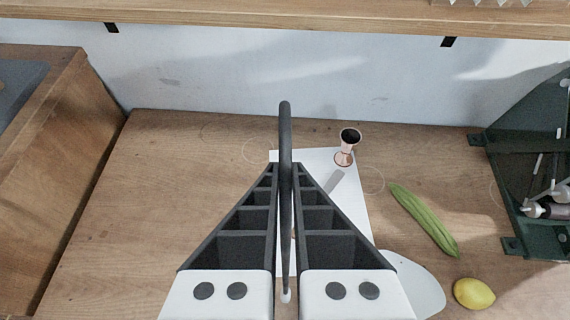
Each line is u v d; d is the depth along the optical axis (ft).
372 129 2.503
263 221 0.313
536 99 1.880
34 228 1.825
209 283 0.205
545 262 1.898
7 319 2.679
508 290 1.810
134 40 2.049
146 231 2.039
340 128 2.513
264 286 0.206
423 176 2.251
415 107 2.379
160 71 2.278
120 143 2.452
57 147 1.960
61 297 1.816
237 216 0.309
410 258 1.920
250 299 0.195
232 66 2.174
